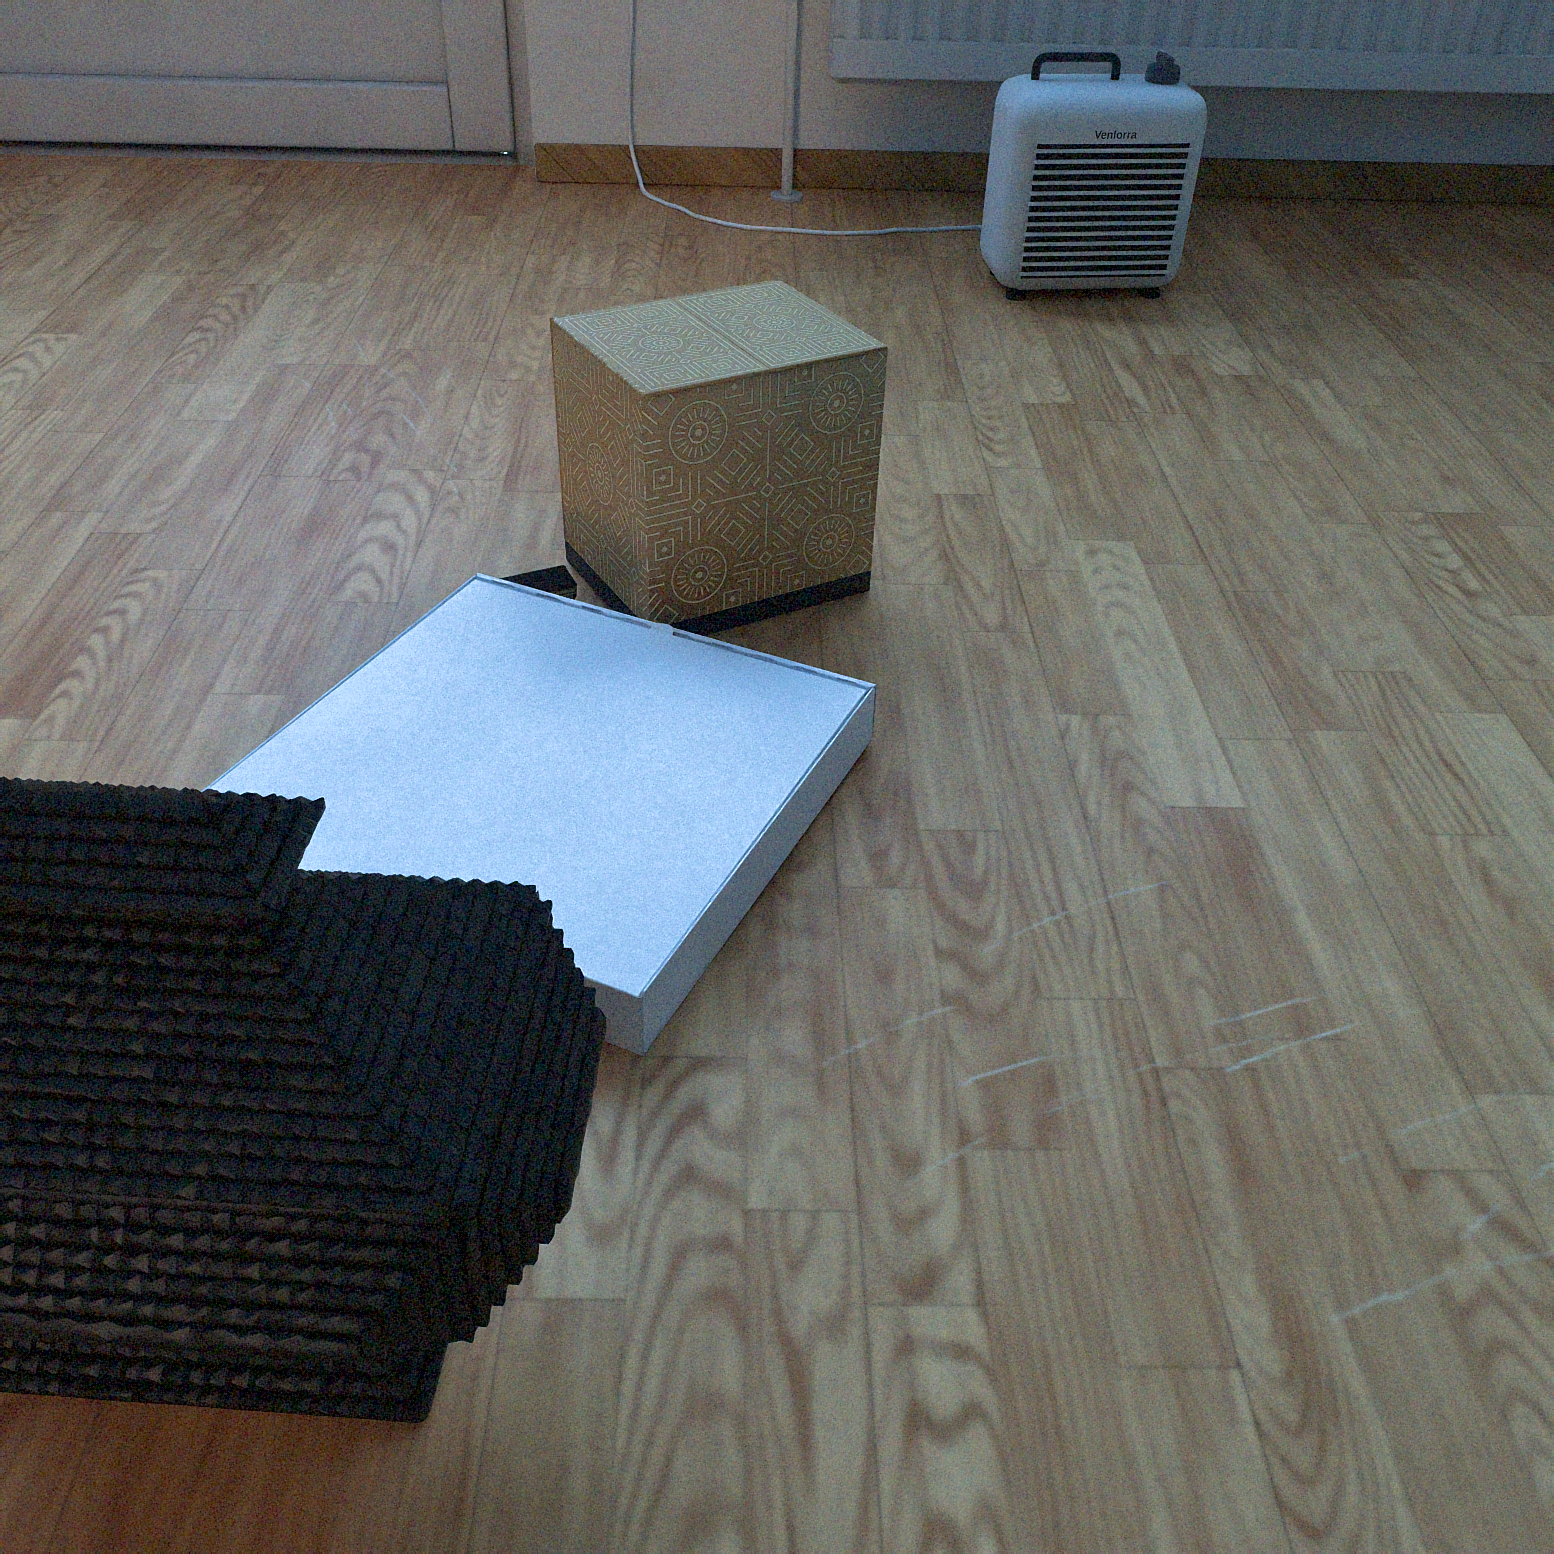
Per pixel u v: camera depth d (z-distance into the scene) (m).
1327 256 1.861
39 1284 0.501
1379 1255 0.696
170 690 1.043
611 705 0.955
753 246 1.841
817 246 1.846
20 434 1.366
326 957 0.524
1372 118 2.003
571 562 1.192
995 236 1.681
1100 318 1.669
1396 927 0.877
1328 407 1.485
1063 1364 0.648
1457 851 0.934
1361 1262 0.693
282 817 0.513
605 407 1.036
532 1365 0.642
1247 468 1.369
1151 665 1.098
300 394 1.452
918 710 1.044
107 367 1.494
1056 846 0.929
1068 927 0.870
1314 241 1.907
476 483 1.309
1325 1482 0.609
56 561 1.183
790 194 1.996
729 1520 0.591
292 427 1.392
